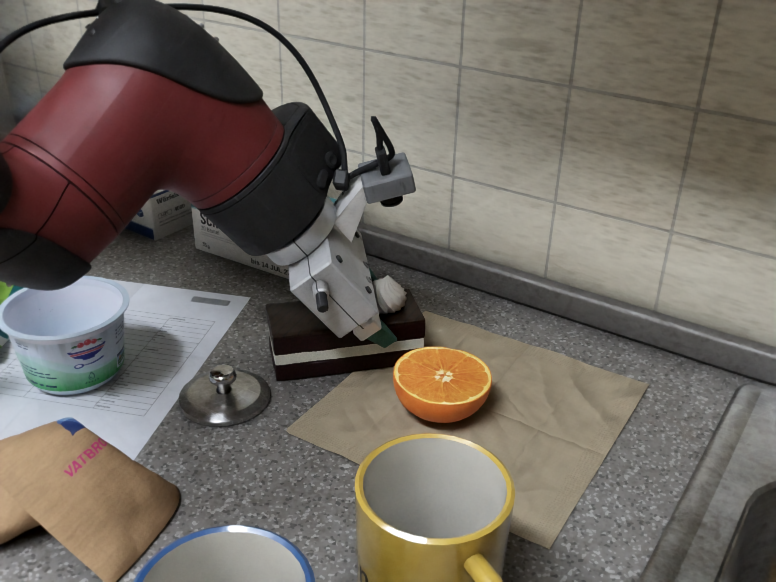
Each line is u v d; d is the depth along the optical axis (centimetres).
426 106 74.4
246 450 57.7
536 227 73.1
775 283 63.4
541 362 67.4
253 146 53.5
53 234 46.2
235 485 54.6
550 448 58.3
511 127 70.5
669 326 68.2
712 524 52.0
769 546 57.8
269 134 54.4
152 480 50.9
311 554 49.6
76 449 48.6
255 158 53.7
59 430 49.1
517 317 73.9
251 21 58.2
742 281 64.7
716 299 66.5
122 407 61.6
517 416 61.1
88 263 50.2
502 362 67.4
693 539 50.9
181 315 73.1
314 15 77.2
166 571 37.6
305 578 36.2
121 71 48.5
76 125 47.3
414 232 81.0
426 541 38.1
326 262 56.9
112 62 48.4
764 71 57.8
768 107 58.6
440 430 59.8
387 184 58.1
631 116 64.3
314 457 57.2
